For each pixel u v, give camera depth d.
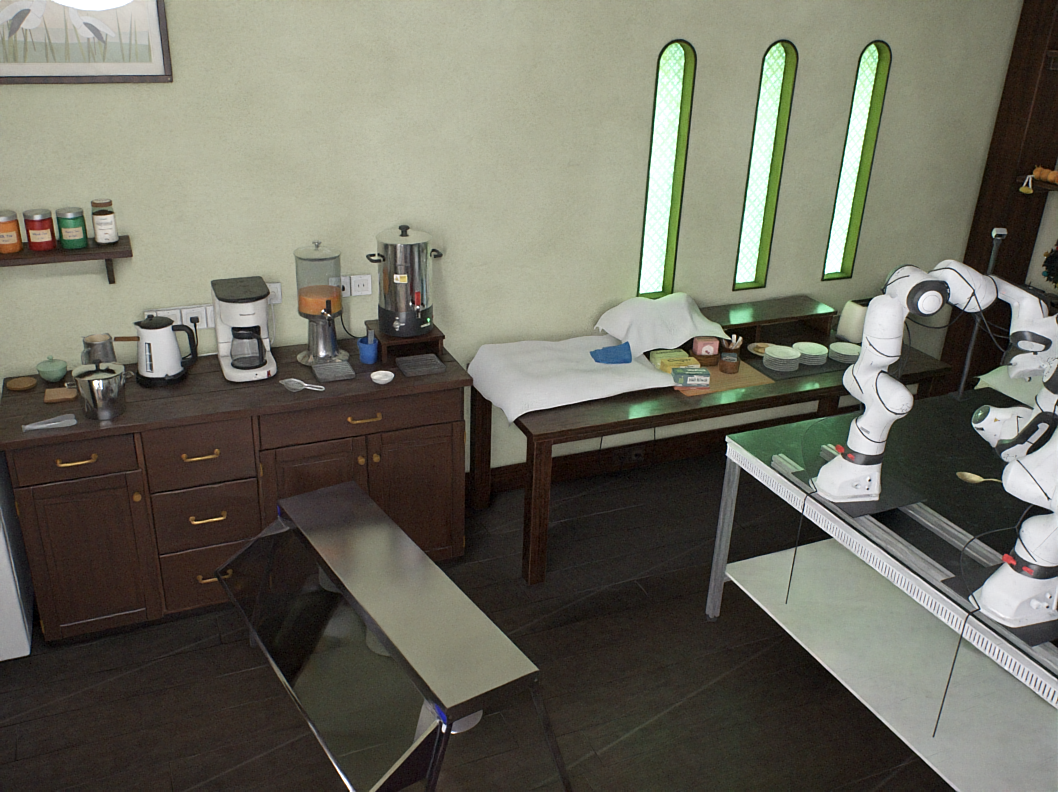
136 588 3.474
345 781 2.497
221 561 3.560
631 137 4.151
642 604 3.855
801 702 3.372
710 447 5.034
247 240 3.678
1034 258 5.148
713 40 4.122
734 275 4.662
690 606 3.852
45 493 3.199
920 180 4.897
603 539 4.276
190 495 3.407
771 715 3.307
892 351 2.814
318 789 2.948
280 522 3.341
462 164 3.897
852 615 3.456
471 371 4.149
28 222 3.234
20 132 3.237
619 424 3.772
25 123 3.232
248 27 3.385
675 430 4.912
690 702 3.352
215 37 3.356
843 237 4.943
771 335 4.692
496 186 3.994
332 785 2.964
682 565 4.112
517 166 3.995
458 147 3.862
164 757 3.043
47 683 3.329
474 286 4.137
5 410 3.263
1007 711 3.033
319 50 3.509
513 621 3.727
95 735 3.116
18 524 3.569
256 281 3.586
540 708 2.670
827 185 4.674
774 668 3.530
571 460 4.704
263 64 3.452
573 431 3.696
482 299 4.177
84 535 3.313
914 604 3.529
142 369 3.478
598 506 4.531
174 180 3.489
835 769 3.095
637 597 3.896
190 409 3.320
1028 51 4.707
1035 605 2.429
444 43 3.677
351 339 3.970
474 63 3.753
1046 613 2.471
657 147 4.306
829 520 2.963
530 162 4.011
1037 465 2.396
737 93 4.272
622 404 3.902
